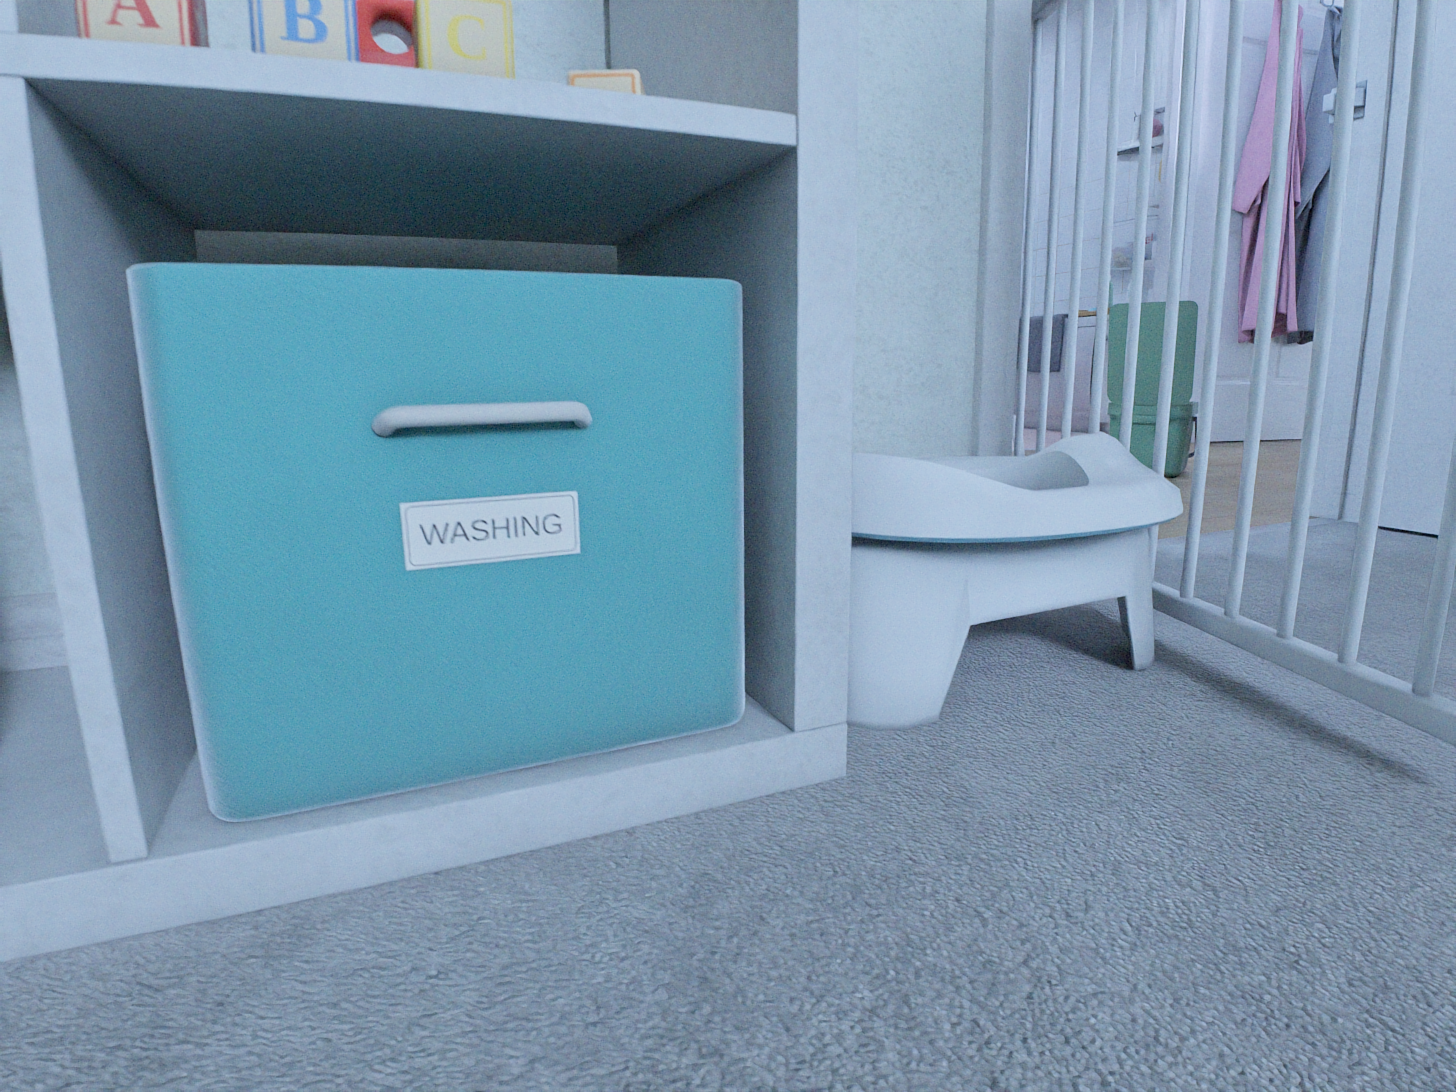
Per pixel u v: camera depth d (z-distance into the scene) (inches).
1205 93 107.66
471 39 14.40
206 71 12.35
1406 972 12.72
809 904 15.16
